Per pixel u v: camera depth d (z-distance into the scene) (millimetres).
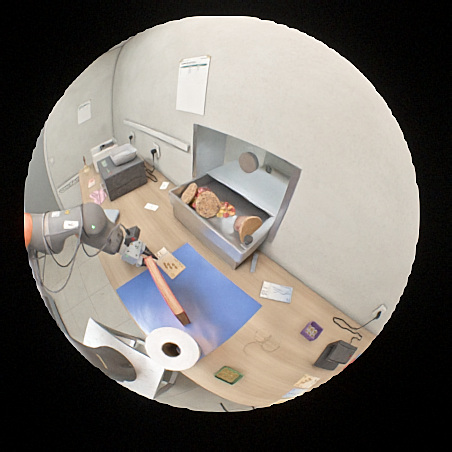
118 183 879
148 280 612
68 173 1491
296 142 431
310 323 477
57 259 1304
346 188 374
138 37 479
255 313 558
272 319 538
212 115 596
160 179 1096
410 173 139
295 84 322
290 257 655
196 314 540
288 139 445
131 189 980
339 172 372
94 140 1615
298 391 209
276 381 312
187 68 521
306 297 601
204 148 798
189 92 600
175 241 767
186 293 598
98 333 443
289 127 421
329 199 433
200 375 348
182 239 779
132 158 937
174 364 236
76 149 1431
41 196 1118
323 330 469
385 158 227
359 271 414
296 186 504
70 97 753
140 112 1001
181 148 812
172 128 818
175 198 746
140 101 934
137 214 858
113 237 444
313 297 598
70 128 1145
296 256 629
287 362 383
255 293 621
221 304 579
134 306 517
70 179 1541
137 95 928
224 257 697
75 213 333
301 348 424
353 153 311
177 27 325
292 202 542
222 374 353
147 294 567
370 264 368
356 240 400
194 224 726
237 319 538
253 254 755
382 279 321
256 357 418
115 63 963
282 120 424
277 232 651
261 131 495
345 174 359
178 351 418
